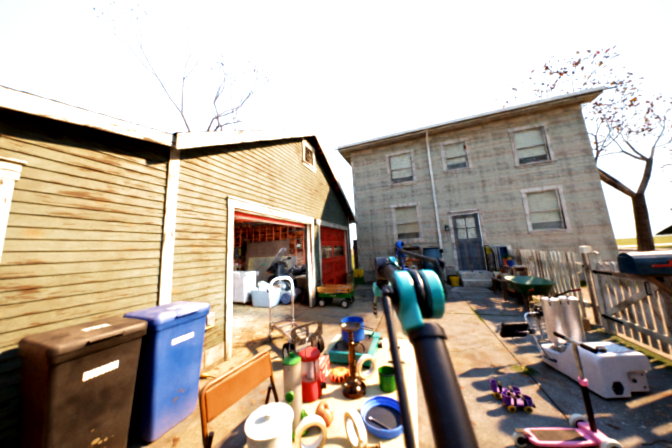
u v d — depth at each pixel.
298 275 7.184
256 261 9.679
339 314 4.435
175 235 2.329
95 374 1.255
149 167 2.163
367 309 4.679
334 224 6.984
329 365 1.174
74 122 1.548
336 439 0.735
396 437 0.729
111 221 1.839
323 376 1.062
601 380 1.678
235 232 10.726
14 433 1.262
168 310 1.731
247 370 1.131
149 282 2.049
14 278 1.342
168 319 1.639
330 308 4.925
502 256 5.691
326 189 6.735
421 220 7.936
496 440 1.406
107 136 1.869
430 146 8.193
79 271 1.619
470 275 6.647
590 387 1.762
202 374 2.350
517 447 1.344
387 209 8.472
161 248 2.181
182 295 2.329
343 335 1.297
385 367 1.048
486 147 7.493
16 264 1.357
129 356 1.415
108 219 1.815
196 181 2.632
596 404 1.633
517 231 6.851
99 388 1.268
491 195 7.252
